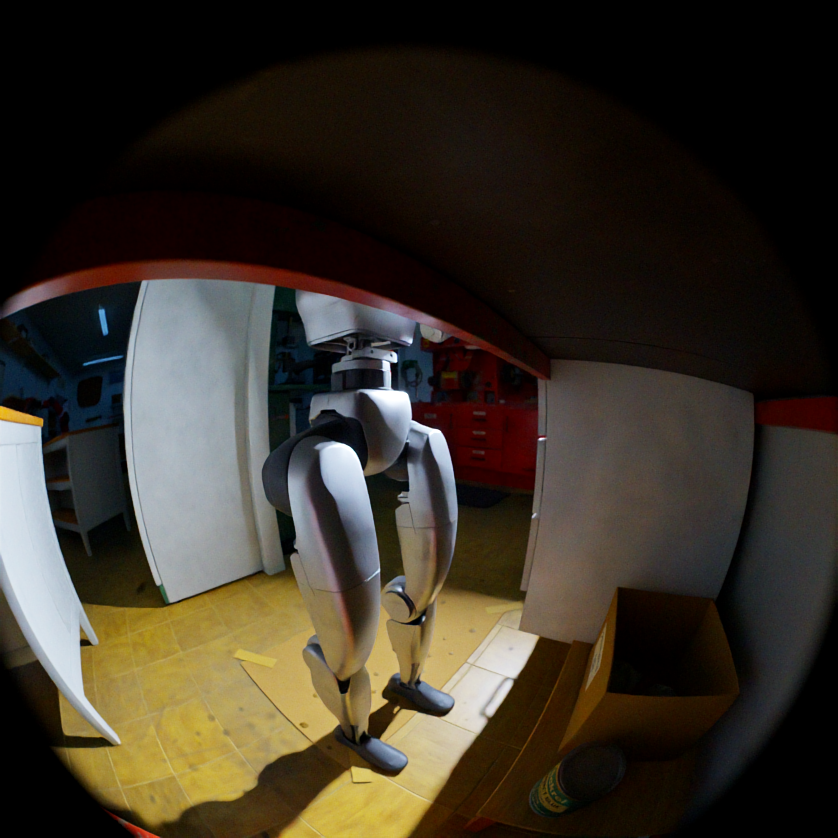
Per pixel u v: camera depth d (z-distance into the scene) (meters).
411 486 0.503
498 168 0.065
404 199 0.100
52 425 1.723
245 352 1.105
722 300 0.081
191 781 0.226
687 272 0.083
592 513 0.540
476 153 0.057
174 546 0.950
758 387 0.185
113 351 3.158
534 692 0.654
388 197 0.098
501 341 0.313
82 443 1.023
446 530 0.517
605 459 0.505
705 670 0.226
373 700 0.671
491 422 2.939
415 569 0.551
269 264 0.098
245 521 1.247
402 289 0.172
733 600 0.306
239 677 0.671
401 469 0.509
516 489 2.907
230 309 0.976
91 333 1.941
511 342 0.340
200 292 0.824
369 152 0.058
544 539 0.618
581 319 0.265
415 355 4.061
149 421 0.803
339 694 0.395
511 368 2.842
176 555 0.958
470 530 1.928
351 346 0.414
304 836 0.195
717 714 0.106
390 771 0.431
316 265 0.119
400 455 0.475
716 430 0.321
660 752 0.161
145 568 1.158
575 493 0.559
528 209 0.096
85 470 1.075
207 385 0.995
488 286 0.224
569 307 0.238
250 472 1.224
